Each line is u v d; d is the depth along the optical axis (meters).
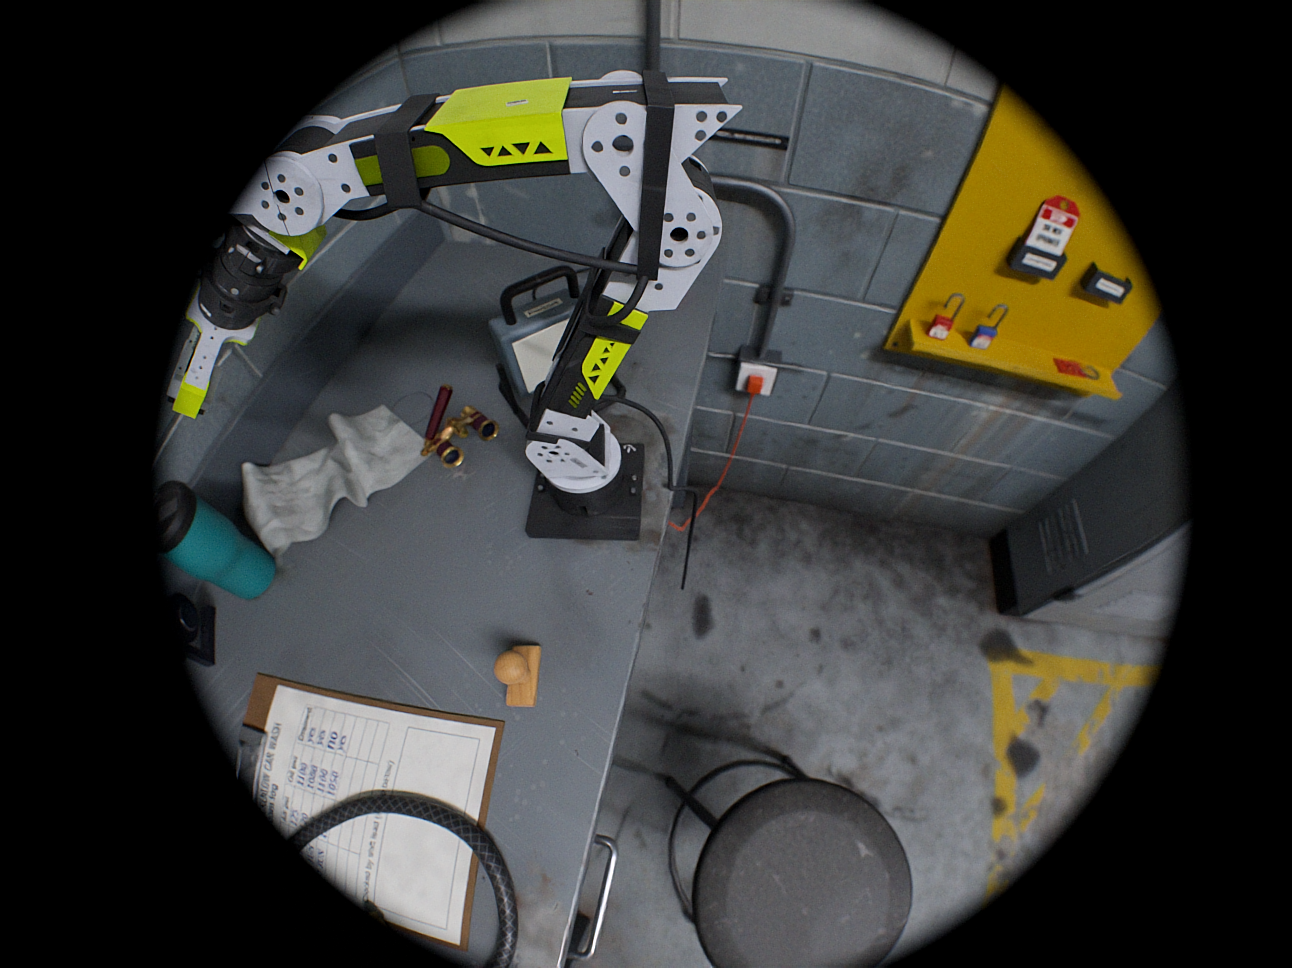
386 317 0.779
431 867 0.377
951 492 1.371
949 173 0.666
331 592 0.518
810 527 1.551
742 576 1.452
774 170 0.733
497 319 0.548
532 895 0.376
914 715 1.243
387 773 0.418
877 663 1.320
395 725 0.443
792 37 0.559
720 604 1.402
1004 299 0.807
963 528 1.522
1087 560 1.068
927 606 1.415
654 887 1.017
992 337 0.830
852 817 0.619
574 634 0.507
